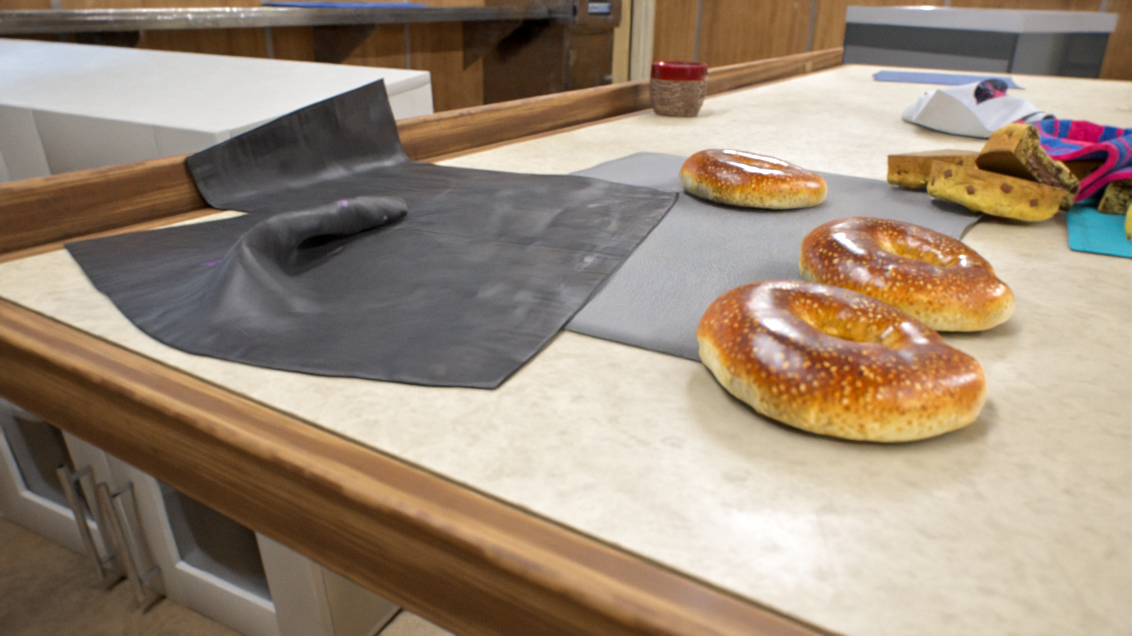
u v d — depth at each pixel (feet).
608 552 0.739
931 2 12.176
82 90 3.299
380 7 7.827
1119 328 1.265
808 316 1.082
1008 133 1.787
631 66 14.827
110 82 3.444
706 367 1.104
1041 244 1.689
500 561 0.737
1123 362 1.146
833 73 5.246
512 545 0.745
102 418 1.079
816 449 0.911
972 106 2.968
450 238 1.602
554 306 1.264
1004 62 9.013
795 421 0.927
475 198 1.884
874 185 2.154
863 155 2.585
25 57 4.124
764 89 4.297
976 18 9.241
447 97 10.434
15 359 1.171
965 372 0.940
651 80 3.288
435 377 1.045
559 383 1.050
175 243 1.553
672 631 0.654
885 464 0.884
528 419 0.961
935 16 9.720
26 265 1.439
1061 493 0.839
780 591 0.693
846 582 0.706
